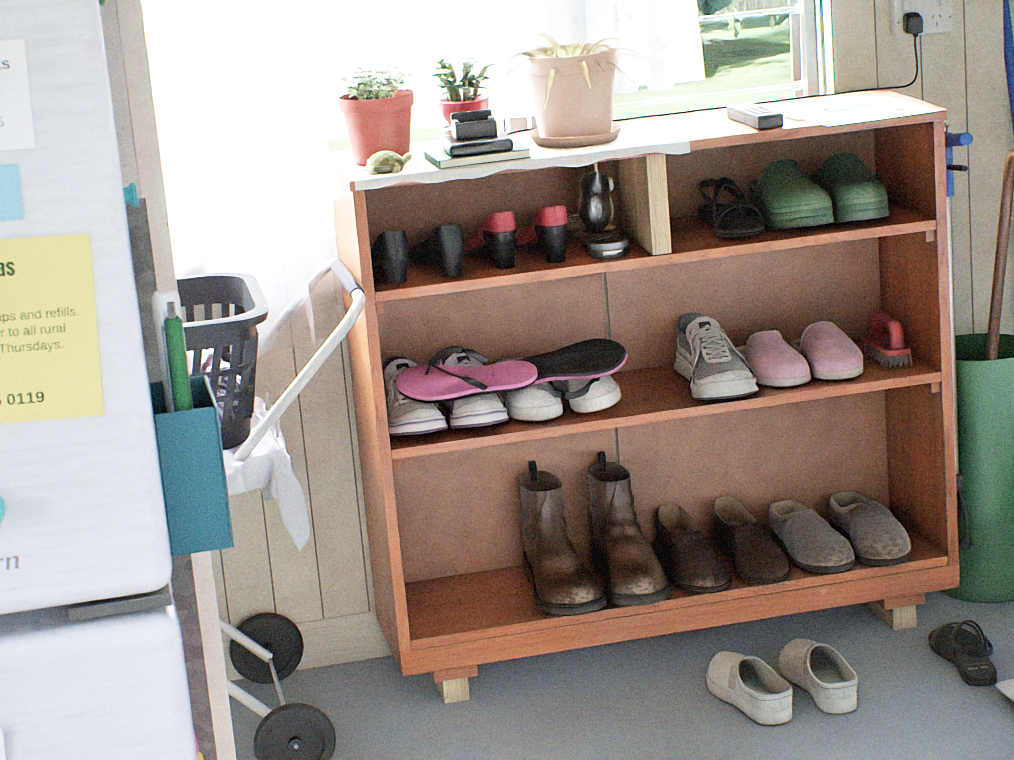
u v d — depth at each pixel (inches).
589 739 152.97
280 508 146.37
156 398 53.32
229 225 161.71
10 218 43.16
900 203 164.70
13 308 43.59
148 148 70.41
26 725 45.71
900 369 162.76
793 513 167.88
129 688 45.98
